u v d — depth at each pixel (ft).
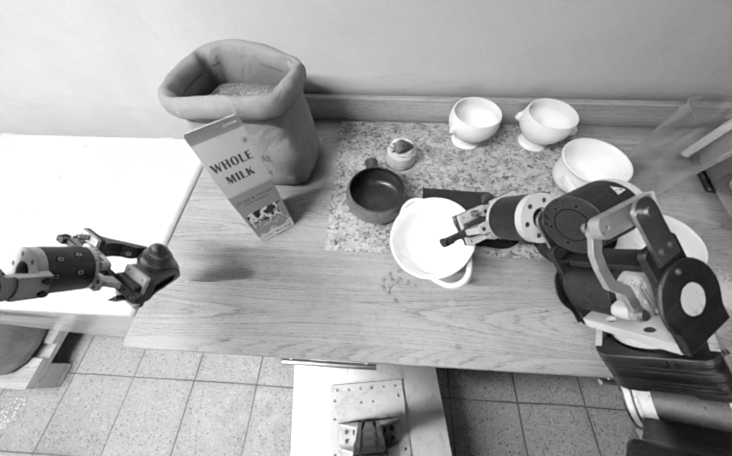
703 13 1.682
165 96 1.447
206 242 1.849
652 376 0.757
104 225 2.048
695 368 0.676
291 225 1.886
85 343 4.232
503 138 2.299
